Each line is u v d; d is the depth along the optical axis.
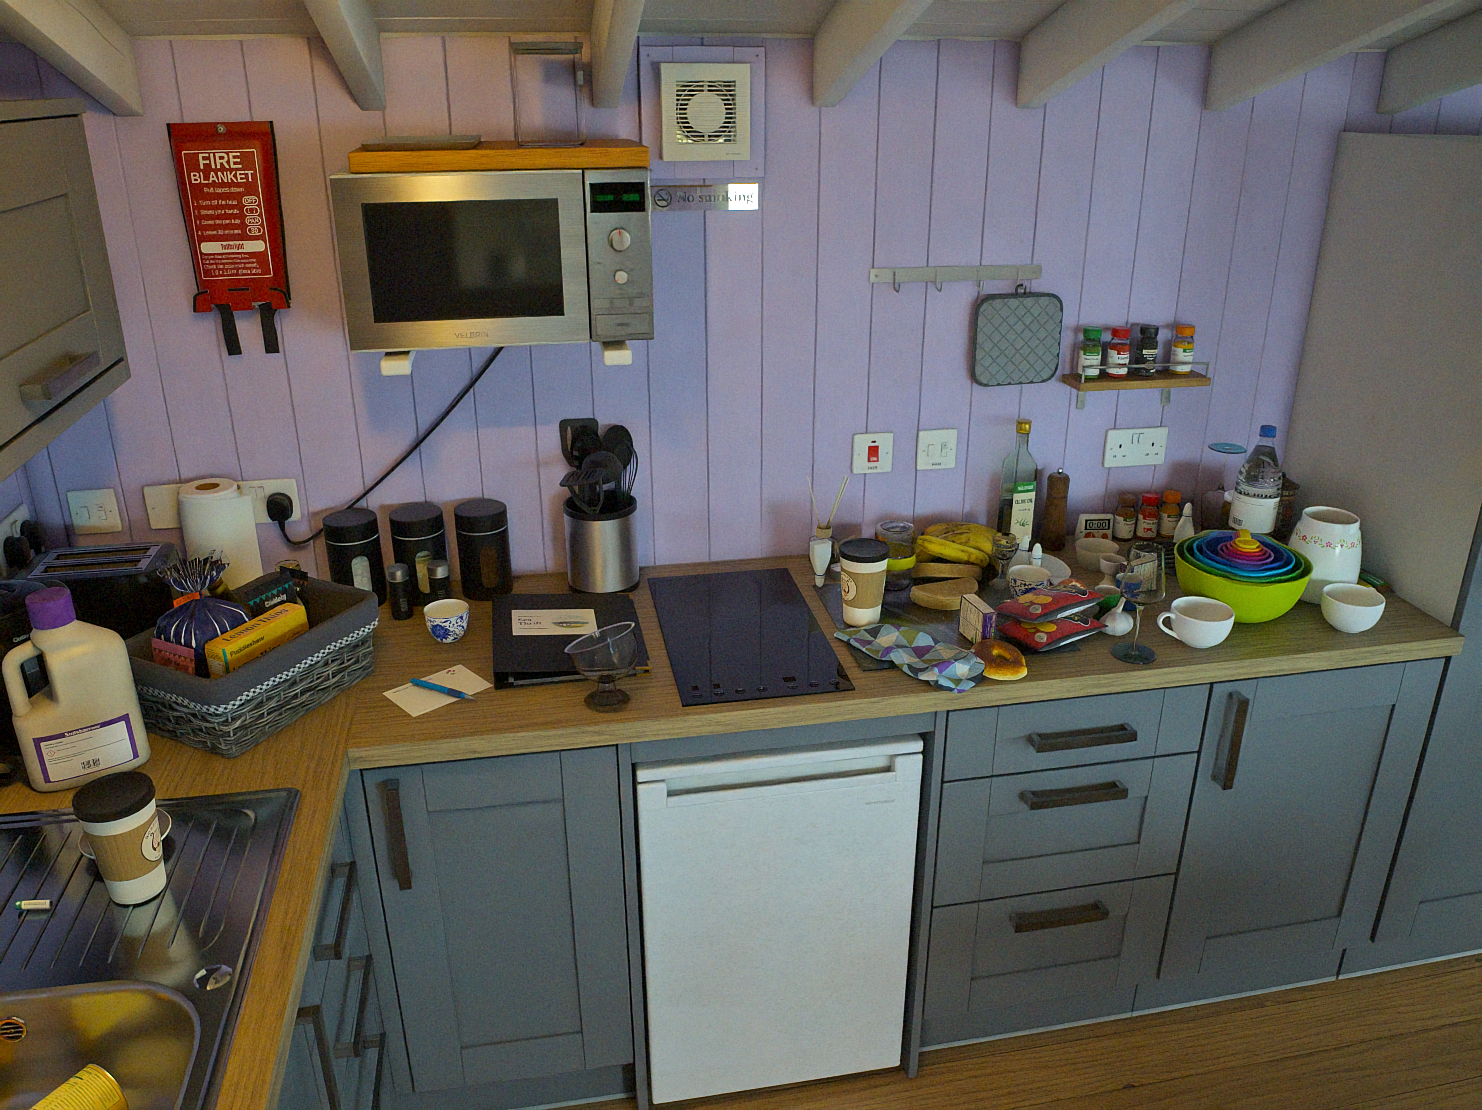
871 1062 2.244
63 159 1.553
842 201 2.192
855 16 1.810
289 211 2.008
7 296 1.372
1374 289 2.272
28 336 1.426
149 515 2.149
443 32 1.943
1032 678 1.957
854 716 1.901
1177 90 2.234
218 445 2.135
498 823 1.880
